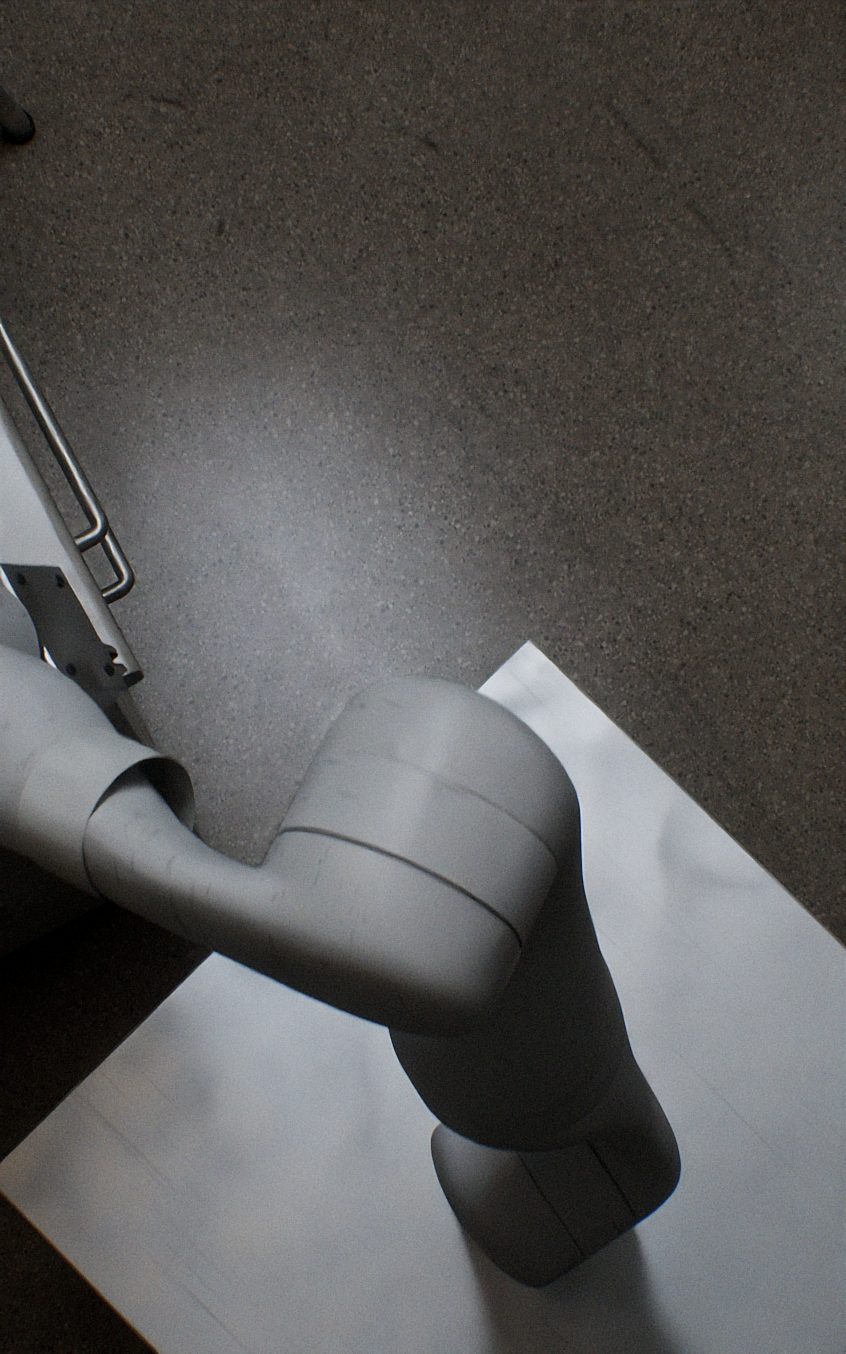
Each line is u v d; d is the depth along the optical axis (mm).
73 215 2346
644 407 2308
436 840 950
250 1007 1676
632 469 2299
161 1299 1646
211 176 2350
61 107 2364
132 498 2302
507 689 1707
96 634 1347
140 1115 1665
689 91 2357
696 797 2250
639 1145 1297
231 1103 1666
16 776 1030
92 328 2328
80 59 2372
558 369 2315
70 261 2339
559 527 2291
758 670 2267
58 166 2355
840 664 2267
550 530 2291
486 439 2305
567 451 2303
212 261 2337
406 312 2326
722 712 2262
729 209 2337
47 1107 2215
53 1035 2225
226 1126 1663
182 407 2315
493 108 2357
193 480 2304
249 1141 1661
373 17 2374
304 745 2263
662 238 2334
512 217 2339
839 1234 1645
